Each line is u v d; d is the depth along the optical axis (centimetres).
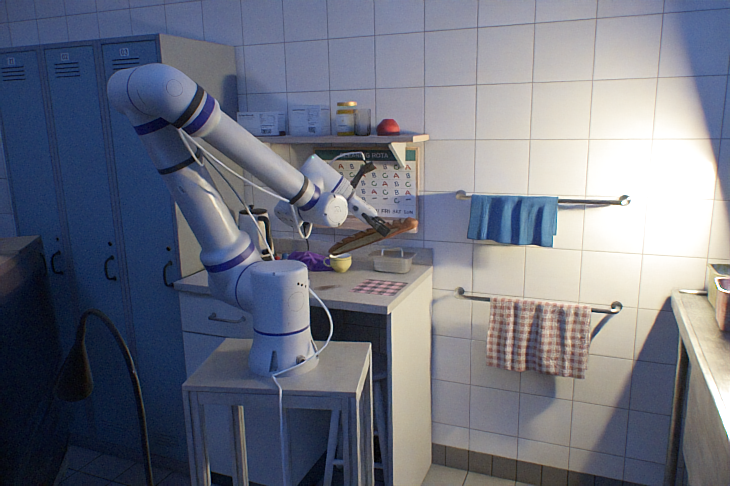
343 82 231.4
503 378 231.8
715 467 118.9
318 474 240.6
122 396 250.8
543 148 207.7
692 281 198.3
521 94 206.7
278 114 231.9
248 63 245.8
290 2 232.8
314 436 234.7
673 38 185.6
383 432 216.7
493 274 224.4
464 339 234.7
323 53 232.0
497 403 235.0
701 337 158.6
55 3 278.7
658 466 215.8
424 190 227.9
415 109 222.5
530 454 234.2
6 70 236.2
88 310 68.5
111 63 215.3
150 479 63.8
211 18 248.0
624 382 214.1
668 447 205.2
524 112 207.6
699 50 183.6
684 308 178.4
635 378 212.3
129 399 249.5
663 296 202.8
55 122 232.2
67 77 224.8
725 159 187.2
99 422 260.1
